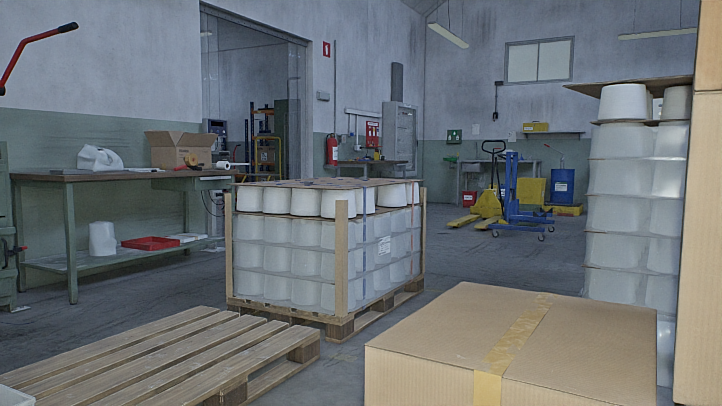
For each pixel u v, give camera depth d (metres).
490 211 7.589
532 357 0.953
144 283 3.859
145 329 2.447
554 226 7.090
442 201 10.318
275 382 2.161
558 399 0.826
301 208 2.748
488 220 7.032
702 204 0.746
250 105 11.760
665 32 7.371
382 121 8.679
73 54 3.908
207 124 4.913
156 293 3.587
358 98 7.902
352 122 7.775
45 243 3.797
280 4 6.081
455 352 0.973
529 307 1.263
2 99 3.496
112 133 4.225
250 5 5.619
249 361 2.075
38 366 2.029
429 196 10.445
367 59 8.094
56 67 3.801
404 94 9.454
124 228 4.372
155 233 4.657
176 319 2.594
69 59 3.883
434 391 0.940
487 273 4.251
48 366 2.028
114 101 4.227
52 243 3.842
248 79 12.488
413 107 9.198
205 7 5.151
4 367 2.361
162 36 4.614
